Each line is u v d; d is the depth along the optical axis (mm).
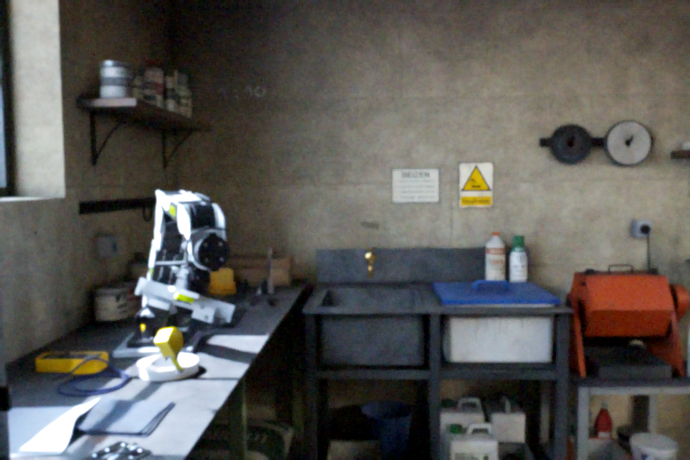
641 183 2639
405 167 2689
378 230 2715
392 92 2669
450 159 2676
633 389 2146
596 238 2666
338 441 2488
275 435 2387
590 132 2636
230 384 1284
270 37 2680
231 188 2737
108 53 2051
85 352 1428
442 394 2752
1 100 1710
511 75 2637
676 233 2646
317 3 2659
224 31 2689
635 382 2148
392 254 2690
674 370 2244
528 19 2616
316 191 2717
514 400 2629
